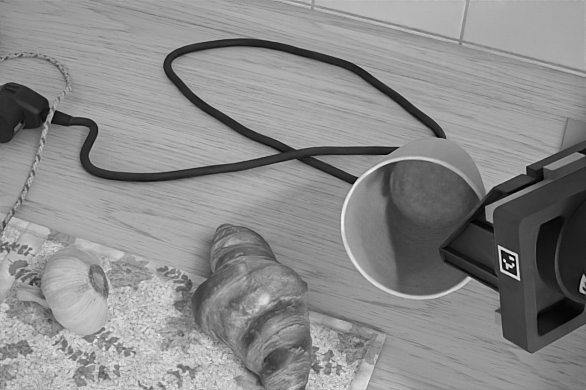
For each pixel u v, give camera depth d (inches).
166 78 34.79
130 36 36.60
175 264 28.34
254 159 31.30
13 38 36.21
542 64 36.84
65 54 35.59
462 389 25.60
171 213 29.85
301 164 31.79
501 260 18.13
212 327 25.36
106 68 35.07
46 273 25.23
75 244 28.45
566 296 18.59
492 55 36.90
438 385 25.66
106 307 25.68
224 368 25.53
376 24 38.25
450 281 22.28
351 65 35.47
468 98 34.84
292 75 35.28
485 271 20.79
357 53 36.50
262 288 24.86
